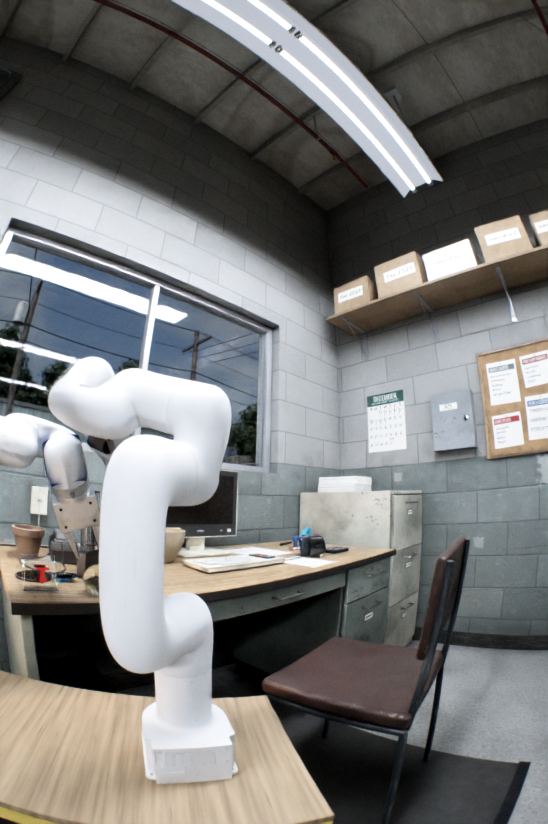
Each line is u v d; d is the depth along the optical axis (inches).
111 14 44.83
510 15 30.04
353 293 96.25
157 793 10.05
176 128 80.13
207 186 85.06
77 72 57.69
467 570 70.56
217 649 65.74
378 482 94.87
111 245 63.82
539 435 63.91
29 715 13.97
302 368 99.41
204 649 15.51
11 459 19.81
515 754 22.31
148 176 71.87
